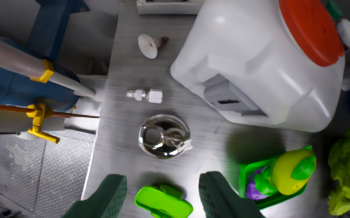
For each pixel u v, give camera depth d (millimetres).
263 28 53
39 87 285
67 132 1289
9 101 257
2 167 1513
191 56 120
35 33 367
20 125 641
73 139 1257
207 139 193
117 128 249
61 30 354
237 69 76
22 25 567
